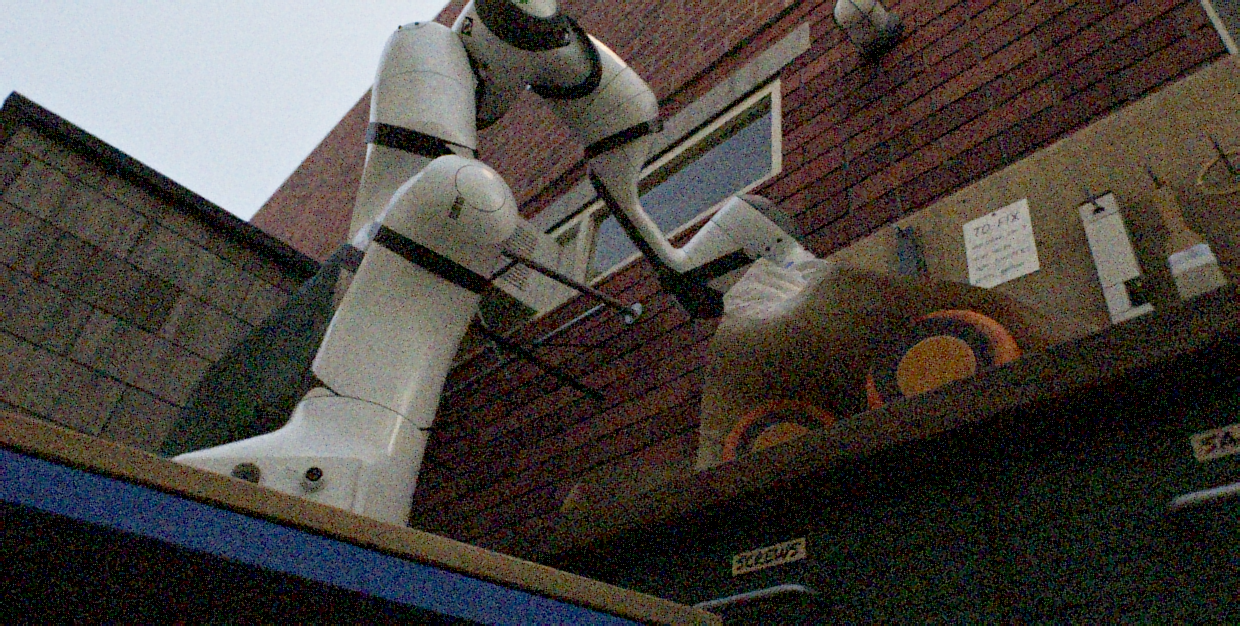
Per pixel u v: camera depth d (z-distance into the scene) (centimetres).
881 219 164.8
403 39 88.1
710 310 106.3
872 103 186.9
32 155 274.8
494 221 71.5
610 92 101.4
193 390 236.5
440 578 45.6
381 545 45.0
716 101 240.2
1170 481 45.4
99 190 285.3
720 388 83.0
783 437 77.2
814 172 188.7
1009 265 130.2
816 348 74.8
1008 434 52.2
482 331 187.2
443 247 70.1
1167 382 46.2
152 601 58.7
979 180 150.6
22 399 245.0
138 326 276.9
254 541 42.3
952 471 56.6
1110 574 45.2
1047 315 62.1
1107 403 48.4
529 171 322.1
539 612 47.1
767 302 81.6
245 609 57.6
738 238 104.6
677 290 105.7
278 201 797.9
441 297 70.7
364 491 58.4
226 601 56.5
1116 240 113.7
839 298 72.2
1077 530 47.7
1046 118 146.1
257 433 187.7
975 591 50.3
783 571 61.8
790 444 62.2
